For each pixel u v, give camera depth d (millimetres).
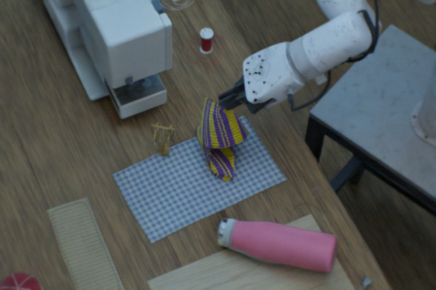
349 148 2243
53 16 2204
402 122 2240
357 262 1976
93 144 2102
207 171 2074
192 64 2213
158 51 1951
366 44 1799
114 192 2045
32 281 1897
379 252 2821
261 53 1912
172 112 2147
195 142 2108
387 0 3291
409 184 2180
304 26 3227
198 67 2209
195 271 1958
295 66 1842
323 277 1957
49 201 2030
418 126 2223
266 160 2089
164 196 2041
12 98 2157
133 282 1944
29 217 2010
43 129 2118
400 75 2306
